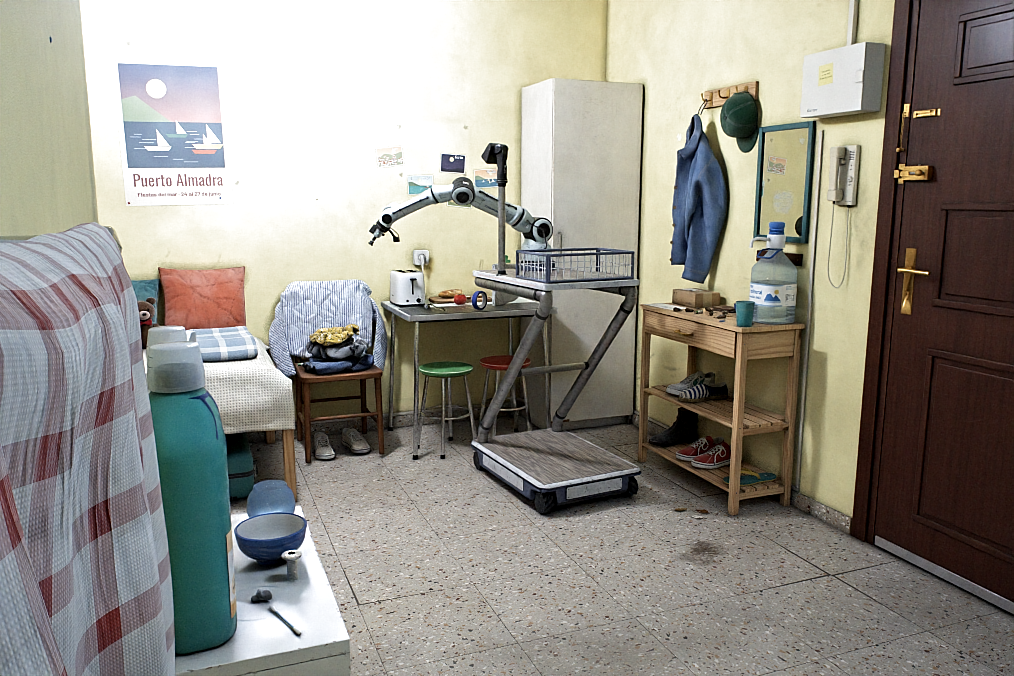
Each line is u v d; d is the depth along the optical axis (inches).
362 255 173.23
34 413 7.17
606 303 177.07
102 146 151.52
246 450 139.69
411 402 182.85
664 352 171.58
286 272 167.86
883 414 117.67
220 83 157.28
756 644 94.04
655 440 155.01
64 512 7.94
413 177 174.52
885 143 113.76
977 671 88.82
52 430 7.52
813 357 130.29
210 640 32.27
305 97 163.65
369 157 170.41
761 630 97.09
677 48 160.26
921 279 110.21
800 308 132.38
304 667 32.77
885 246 114.87
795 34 129.58
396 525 127.84
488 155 136.82
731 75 145.17
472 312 159.22
